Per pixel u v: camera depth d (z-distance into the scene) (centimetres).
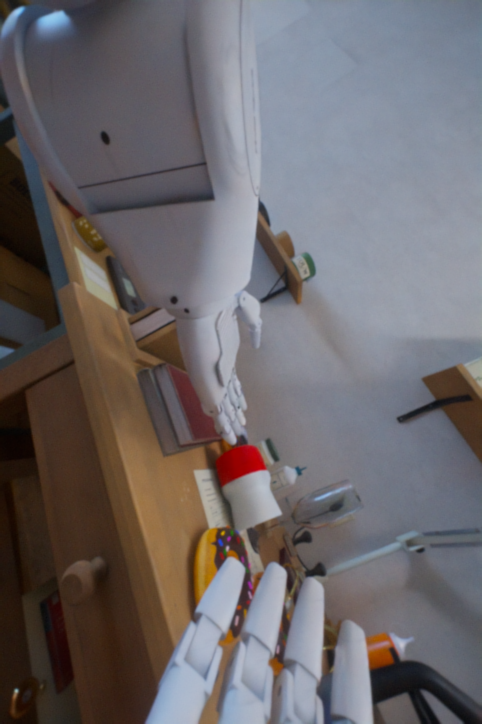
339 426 78.5
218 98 7.9
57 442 28.9
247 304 23.3
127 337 34.6
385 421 76.0
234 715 6.8
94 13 8.0
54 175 10.3
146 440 28.1
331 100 107.7
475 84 94.1
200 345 16.7
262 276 96.3
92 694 22.2
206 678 7.2
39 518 60.2
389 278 85.3
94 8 8.0
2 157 81.8
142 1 7.7
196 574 23.7
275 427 82.8
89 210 11.7
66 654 53.8
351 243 91.1
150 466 26.5
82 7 8.0
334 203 96.3
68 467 27.8
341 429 78.2
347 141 101.3
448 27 102.5
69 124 9.2
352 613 67.6
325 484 75.8
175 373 34.6
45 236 55.2
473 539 54.5
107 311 33.9
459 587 63.9
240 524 35.7
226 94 7.9
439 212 86.4
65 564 25.8
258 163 12.4
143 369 32.8
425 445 72.3
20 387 31.8
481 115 90.9
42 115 9.2
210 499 36.0
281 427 82.4
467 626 62.0
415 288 82.6
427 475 70.6
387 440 74.7
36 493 62.2
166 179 10.2
